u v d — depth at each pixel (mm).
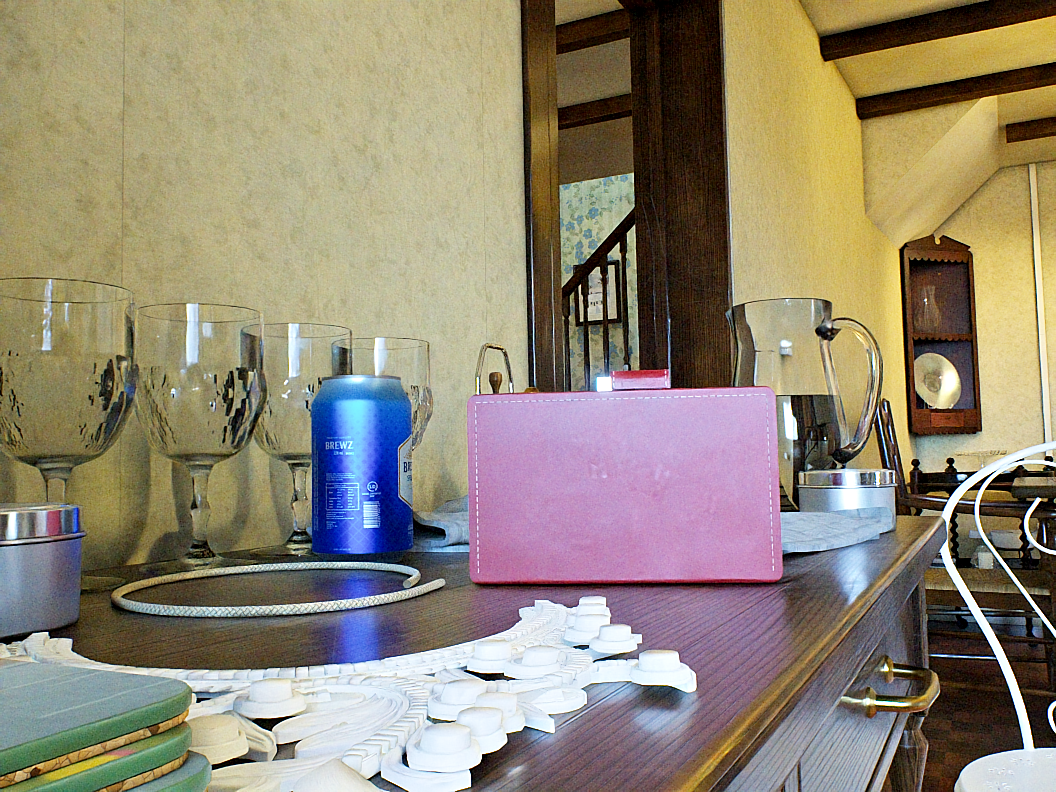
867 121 3827
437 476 1030
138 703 144
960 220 4794
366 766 195
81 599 469
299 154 851
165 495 697
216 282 753
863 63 3409
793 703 268
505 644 279
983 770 1243
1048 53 3356
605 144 4235
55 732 129
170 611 409
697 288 2175
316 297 863
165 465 699
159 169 707
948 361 4777
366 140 944
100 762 131
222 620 397
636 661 277
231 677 268
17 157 605
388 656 317
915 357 4850
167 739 142
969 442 4722
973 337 4713
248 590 490
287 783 188
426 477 1010
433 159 1055
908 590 568
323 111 885
